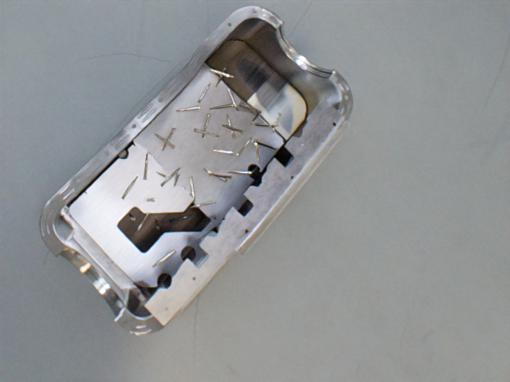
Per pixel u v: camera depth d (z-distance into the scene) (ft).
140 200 2.691
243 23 2.853
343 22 3.485
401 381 2.665
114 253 2.562
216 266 2.284
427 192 3.084
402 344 2.740
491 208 3.070
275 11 3.476
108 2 3.409
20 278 2.747
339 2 3.541
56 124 3.088
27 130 3.061
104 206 2.656
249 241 2.346
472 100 3.340
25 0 3.371
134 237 2.873
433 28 3.524
